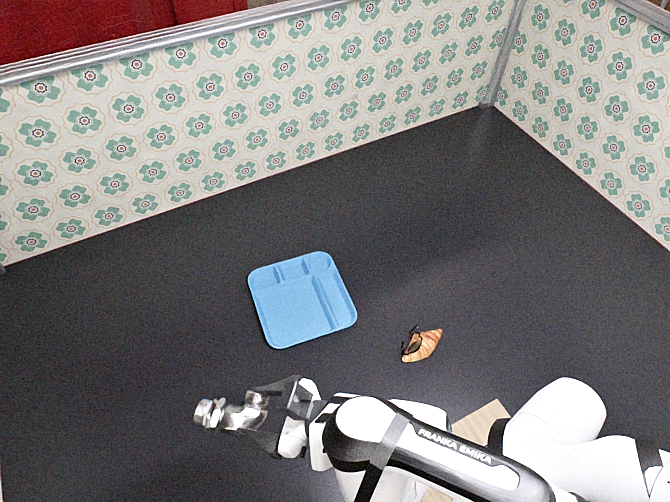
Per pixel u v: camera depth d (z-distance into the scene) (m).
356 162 1.715
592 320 1.322
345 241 1.487
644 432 1.134
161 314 1.318
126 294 1.357
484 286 1.389
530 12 1.614
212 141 1.447
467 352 1.258
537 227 1.533
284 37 1.315
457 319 1.319
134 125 1.290
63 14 1.166
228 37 1.240
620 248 1.483
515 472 0.487
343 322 1.307
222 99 1.361
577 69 1.534
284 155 1.627
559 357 1.252
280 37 1.310
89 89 1.167
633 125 1.433
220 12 1.307
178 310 1.327
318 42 1.377
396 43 1.514
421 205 1.587
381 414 0.555
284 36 1.313
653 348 1.271
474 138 1.807
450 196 1.614
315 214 1.556
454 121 1.870
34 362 1.226
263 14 1.210
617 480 0.623
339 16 1.350
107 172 1.353
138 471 1.068
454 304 1.349
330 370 1.222
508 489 0.472
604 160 1.566
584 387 0.793
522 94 1.777
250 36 1.267
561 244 1.490
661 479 0.589
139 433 1.119
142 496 1.037
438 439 0.524
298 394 0.692
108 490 1.043
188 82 1.276
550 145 1.746
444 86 1.760
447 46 1.626
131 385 1.191
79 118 1.206
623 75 1.405
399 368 1.228
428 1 1.457
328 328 1.295
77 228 1.439
